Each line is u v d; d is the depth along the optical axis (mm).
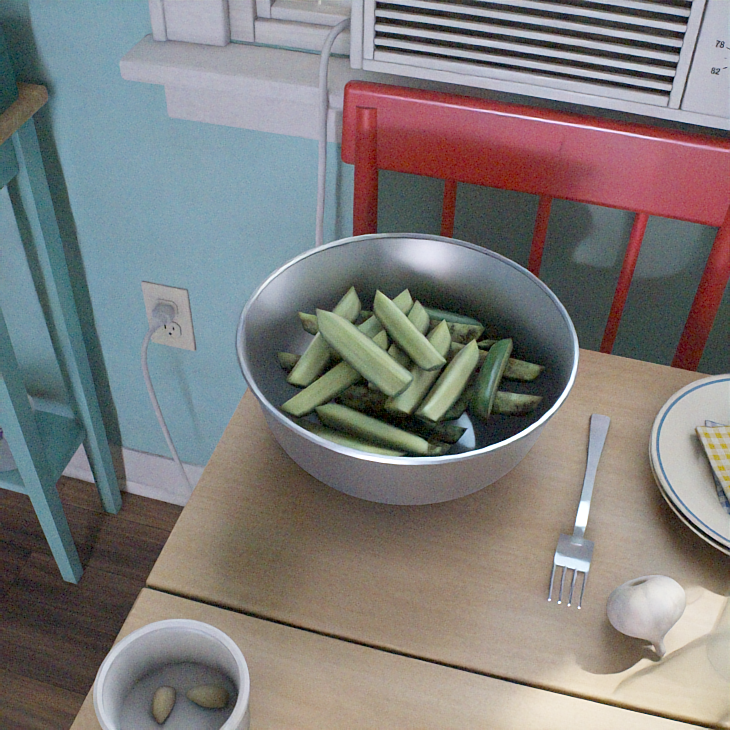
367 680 596
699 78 798
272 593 641
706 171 847
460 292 770
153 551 1553
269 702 584
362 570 657
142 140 1139
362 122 896
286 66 973
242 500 698
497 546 674
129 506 1617
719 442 718
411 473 603
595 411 772
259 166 1120
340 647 613
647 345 1146
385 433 624
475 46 854
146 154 1152
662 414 735
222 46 1002
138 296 1329
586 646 617
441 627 625
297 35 991
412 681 597
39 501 1349
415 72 869
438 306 783
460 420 759
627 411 773
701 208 868
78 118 1141
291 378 655
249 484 709
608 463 732
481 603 640
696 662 609
